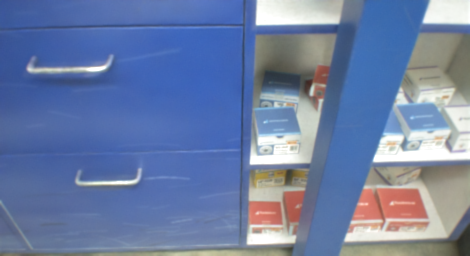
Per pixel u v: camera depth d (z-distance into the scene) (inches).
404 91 41.54
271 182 49.43
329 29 25.97
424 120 35.62
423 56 42.92
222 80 28.53
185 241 43.48
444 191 45.84
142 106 29.96
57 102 29.40
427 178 49.83
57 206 38.24
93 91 28.82
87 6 24.29
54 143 32.33
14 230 40.87
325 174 30.34
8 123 30.64
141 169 34.83
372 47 22.59
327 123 28.53
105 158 33.79
